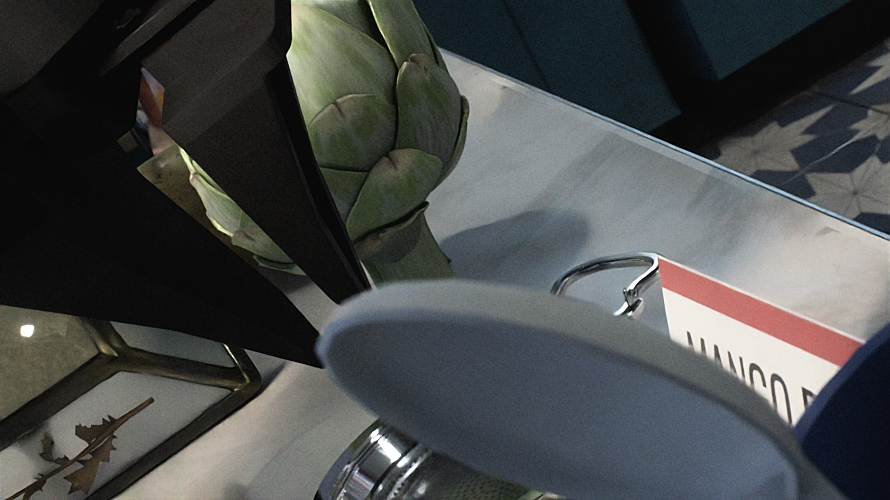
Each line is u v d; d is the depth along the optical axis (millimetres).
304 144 400
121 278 375
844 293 441
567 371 169
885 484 209
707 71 2731
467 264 581
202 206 629
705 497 172
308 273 391
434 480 457
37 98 349
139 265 378
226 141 357
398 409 168
